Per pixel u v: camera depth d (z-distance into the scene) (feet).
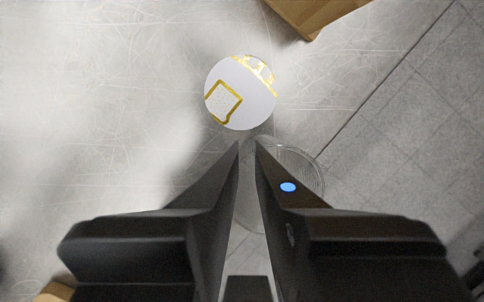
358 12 0.738
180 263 0.172
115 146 0.824
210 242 0.238
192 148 0.837
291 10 0.636
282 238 0.244
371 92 0.808
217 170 0.313
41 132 0.801
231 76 0.620
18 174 0.838
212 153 0.845
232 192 0.344
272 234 0.293
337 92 0.804
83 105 0.782
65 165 0.836
